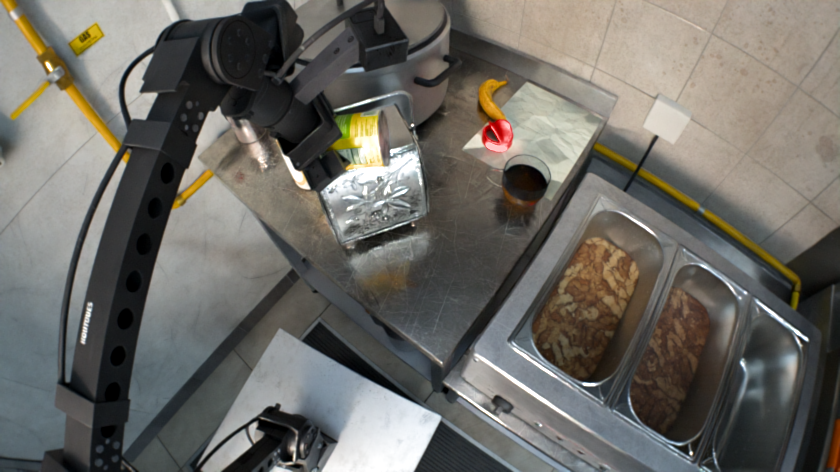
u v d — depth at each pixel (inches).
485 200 27.25
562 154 29.27
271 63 13.49
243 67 10.77
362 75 23.54
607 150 34.00
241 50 10.43
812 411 17.28
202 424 50.01
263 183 29.18
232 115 12.88
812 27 13.91
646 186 33.94
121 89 9.70
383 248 25.61
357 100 25.47
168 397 47.87
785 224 24.33
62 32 17.35
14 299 21.95
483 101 31.30
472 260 24.82
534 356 18.91
